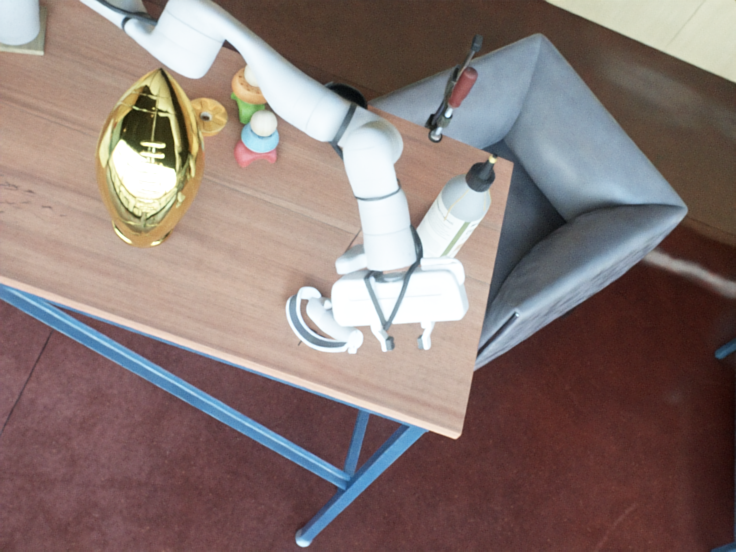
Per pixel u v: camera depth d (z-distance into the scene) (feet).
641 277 10.619
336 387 4.899
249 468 8.035
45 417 7.691
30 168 4.955
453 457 8.720
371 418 8.646
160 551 7.462
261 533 7.793
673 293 10.656
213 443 8.042
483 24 11.899
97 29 5.559
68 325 5.221
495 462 8.837
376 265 4.142
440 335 5.271
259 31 10.590
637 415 9.644
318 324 4.963
